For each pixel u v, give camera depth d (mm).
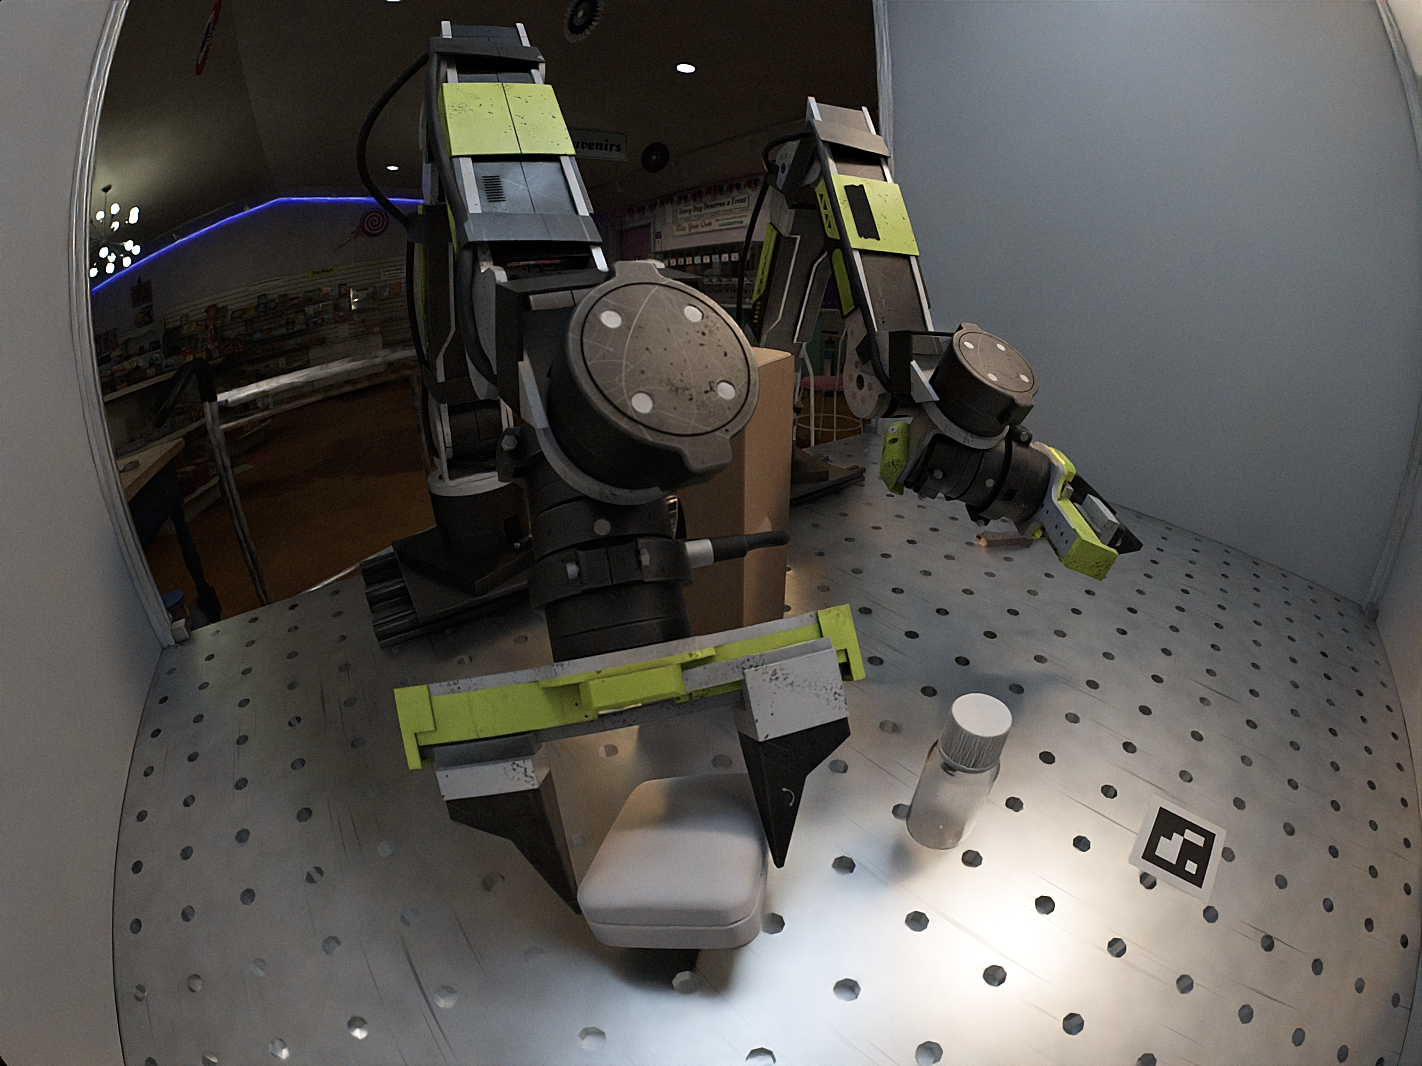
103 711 211
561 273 218
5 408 124
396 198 6657
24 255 114
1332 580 418
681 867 177
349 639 415
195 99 1833
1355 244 274
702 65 3094
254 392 977
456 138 210
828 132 369
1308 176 293
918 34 653
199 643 379
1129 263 570
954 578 514
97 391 260
